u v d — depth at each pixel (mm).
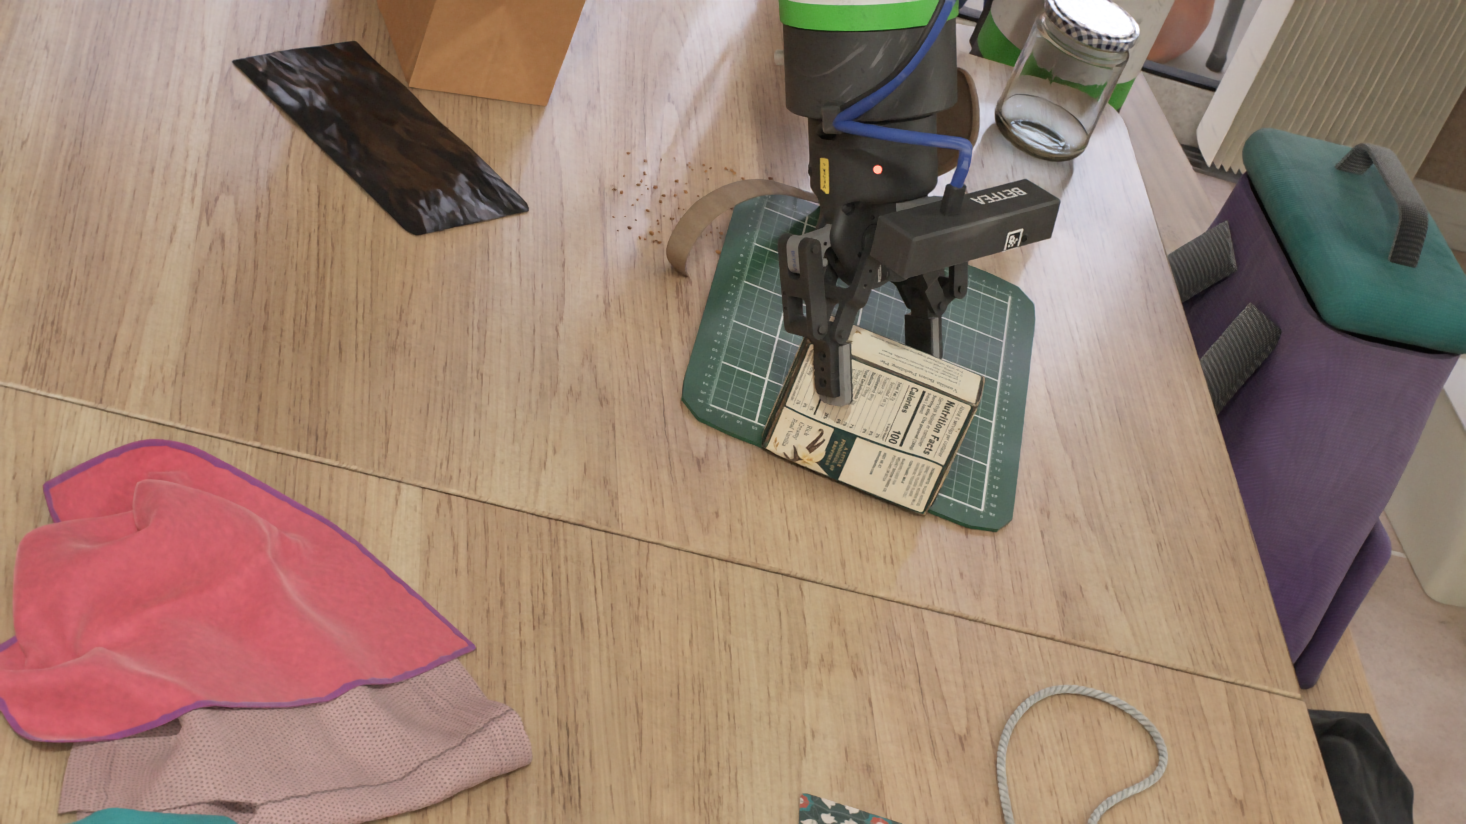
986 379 1992
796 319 1761
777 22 2295
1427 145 3908
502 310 1868
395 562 1644
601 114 2097
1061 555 1867
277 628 1542
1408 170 3941
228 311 1771
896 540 1820
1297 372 2125
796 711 1661
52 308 1716
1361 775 2265
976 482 1893
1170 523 1938
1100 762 1718
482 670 1599
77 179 1823
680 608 1697
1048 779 1690
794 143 2158
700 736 1618
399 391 1767
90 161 1842
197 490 1561
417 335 1817
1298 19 3796
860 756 1650
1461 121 4027
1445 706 3262
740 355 1914
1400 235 2120
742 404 1872
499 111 2053
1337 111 3866
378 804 1478
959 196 1705
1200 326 2249
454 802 1514
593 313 1900
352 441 1714
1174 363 2098
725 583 1729
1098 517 1915
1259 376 2156
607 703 1613
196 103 1933
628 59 2171
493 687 1592
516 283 1897
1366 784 2267
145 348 1716
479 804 1519
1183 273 2245
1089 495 1931
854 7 1700
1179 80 4029
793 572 1760
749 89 2198
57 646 1493
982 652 1762
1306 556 2198
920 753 1670
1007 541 1859
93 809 1416
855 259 1764
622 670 1638
